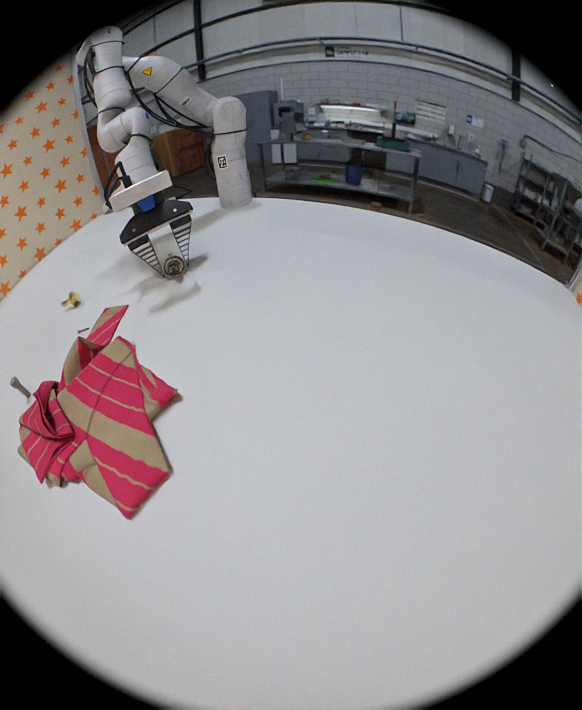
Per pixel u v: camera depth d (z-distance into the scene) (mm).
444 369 284
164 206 360
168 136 3994
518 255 2164
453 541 163
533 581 100
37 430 200
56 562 130
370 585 150
